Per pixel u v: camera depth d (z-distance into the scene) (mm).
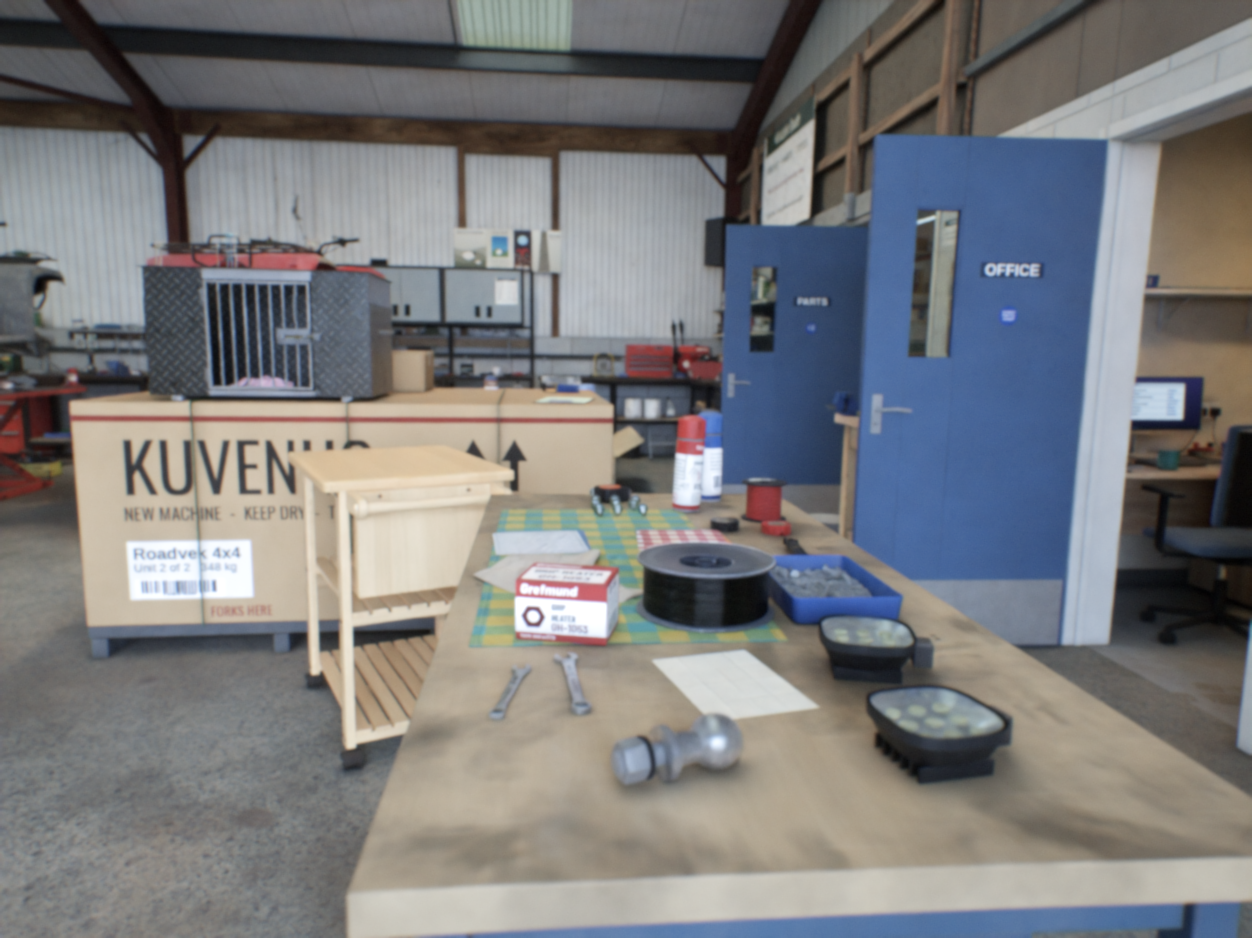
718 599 1132
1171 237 4354
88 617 3365
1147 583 4617
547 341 9659
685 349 9426
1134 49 3253
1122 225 3438
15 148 9069
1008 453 3509
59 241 9233
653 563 1184
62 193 9167
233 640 3600
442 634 1118
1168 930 734
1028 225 3378
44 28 7766
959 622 1198
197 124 9128
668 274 9868
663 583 1155
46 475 7744
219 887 1984
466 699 915
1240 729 2751
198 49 7900
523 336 9671
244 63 8340
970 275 3390
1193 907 706
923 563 3552
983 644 1110
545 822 683
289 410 3335
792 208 7198
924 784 751
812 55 7078
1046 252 3399
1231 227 4375
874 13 5765
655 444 9431
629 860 634
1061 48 3702
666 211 9762
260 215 9374
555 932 666
